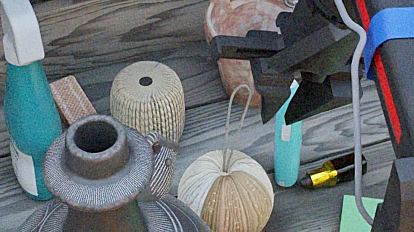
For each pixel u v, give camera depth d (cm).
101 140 86.1
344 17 75.7
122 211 86.1
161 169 94.5
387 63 72.7
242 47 93.4
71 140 83.1
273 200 111.6
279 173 115.9
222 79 125.3
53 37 125.2
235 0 125.9
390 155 120.5
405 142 70.5
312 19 90.3
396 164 67.3
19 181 117.0
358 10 78.5
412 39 73.0
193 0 128.5
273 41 94.7
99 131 85.5
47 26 124.0
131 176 83.9
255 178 108.9
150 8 127.2
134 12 126.8
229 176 108.4
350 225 112.7
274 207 115.8
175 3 127.9
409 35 72.9
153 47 130.9
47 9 123.0
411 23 73.3
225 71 122.8
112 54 129.5
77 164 82.8
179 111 118.3
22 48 103.4
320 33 90.1
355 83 74.3
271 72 93.6
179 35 131.0
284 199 116.5
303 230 113.8
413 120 69.7
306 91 100.2
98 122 84.9
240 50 94.3
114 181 83.4
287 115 102.8
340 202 116.2
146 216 91.1
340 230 112.3
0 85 126.9
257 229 109.6
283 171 115.5
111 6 125.2
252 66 95.4
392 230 69.5
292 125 111.5
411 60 72.0
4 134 123.2
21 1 104.2
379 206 72.2
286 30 94.1
